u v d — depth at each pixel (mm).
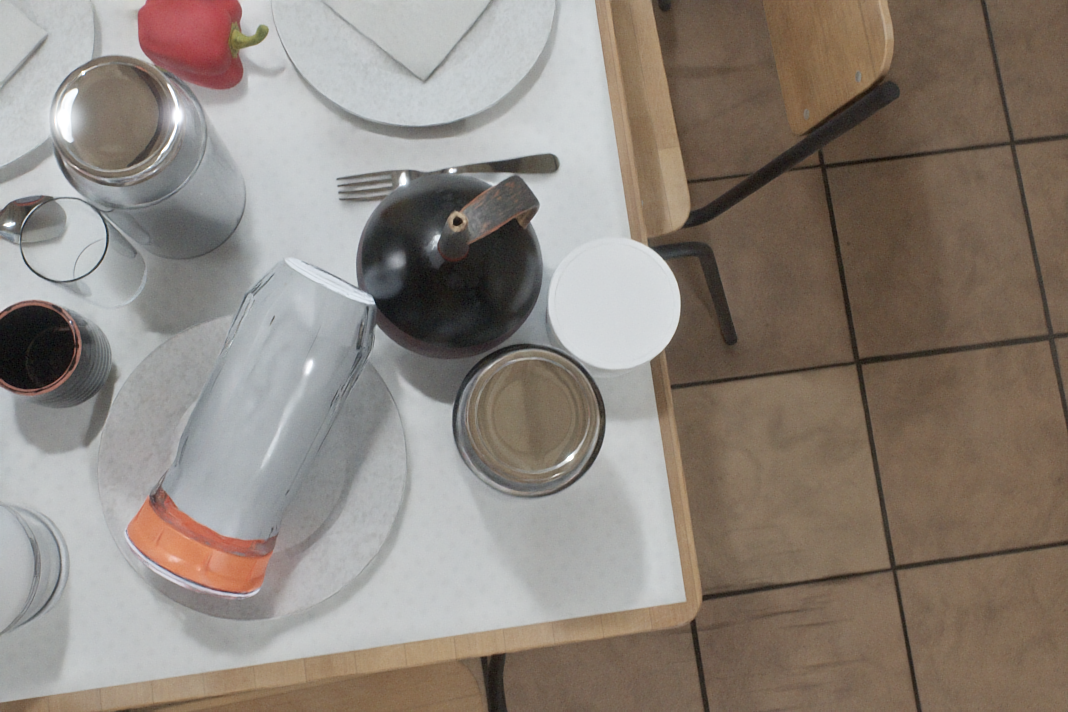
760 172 1227
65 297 1014
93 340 950
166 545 878
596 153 1060
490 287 917
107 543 985
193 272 1024
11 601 859
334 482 998
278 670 978
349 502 992
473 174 1051
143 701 969
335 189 1042
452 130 1056
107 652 973
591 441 813
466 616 993
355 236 1037
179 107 832
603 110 1067
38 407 999
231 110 1047
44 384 990
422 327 924
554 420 815
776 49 1175
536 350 820
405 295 915
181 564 874
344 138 1049
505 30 1062
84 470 993
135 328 1014
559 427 814
